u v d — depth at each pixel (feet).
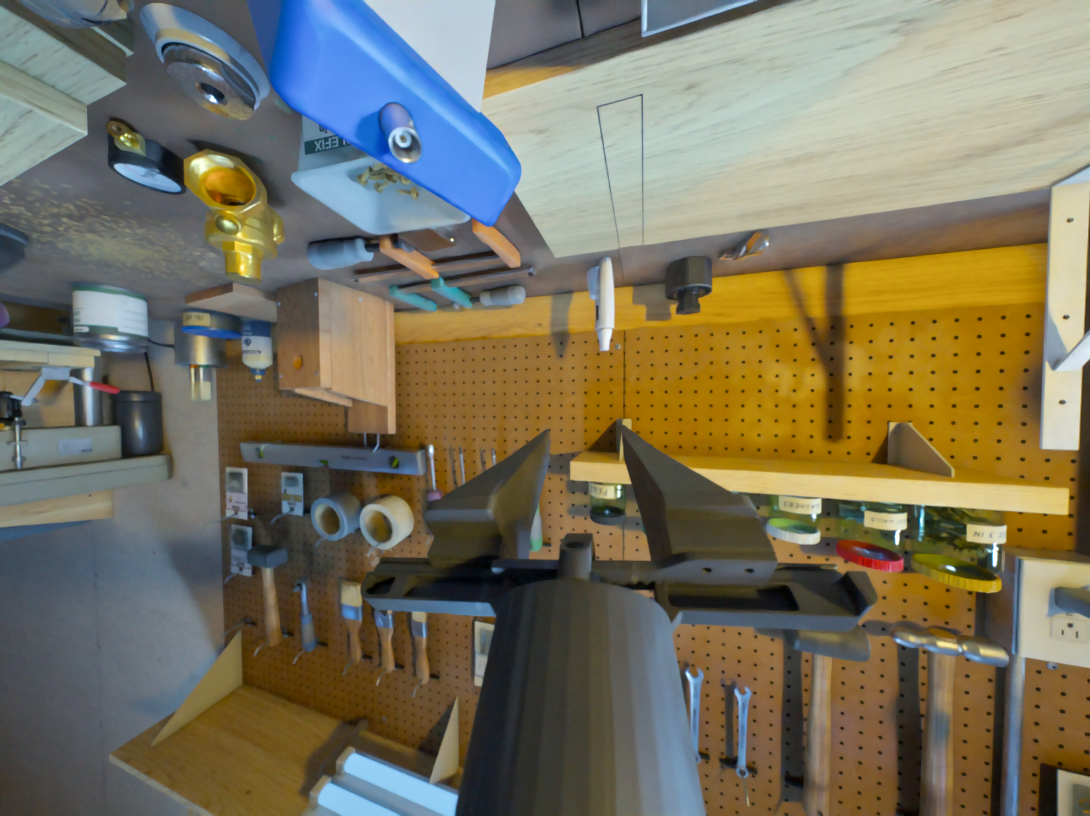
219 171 0.914
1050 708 1.450
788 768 1.762
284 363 1.976
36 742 4.648
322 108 0.315
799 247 1.474
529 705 0.225
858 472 1.403
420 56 0.369
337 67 0.300
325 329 1.844
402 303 2.294
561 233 1.232
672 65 0.618
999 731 1.503
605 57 0.611
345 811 1.947
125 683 3.904
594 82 0.651
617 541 2.003
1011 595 1.394
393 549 2.520
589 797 0.185
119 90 0.727
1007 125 0.754
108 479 3.014
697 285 1.550
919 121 0.743
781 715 1.765
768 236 1.271
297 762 2.427
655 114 0.723
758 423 1.759
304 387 1.891
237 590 3.086
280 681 2.943
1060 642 1.328
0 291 2.031
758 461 1.666
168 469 3.403
